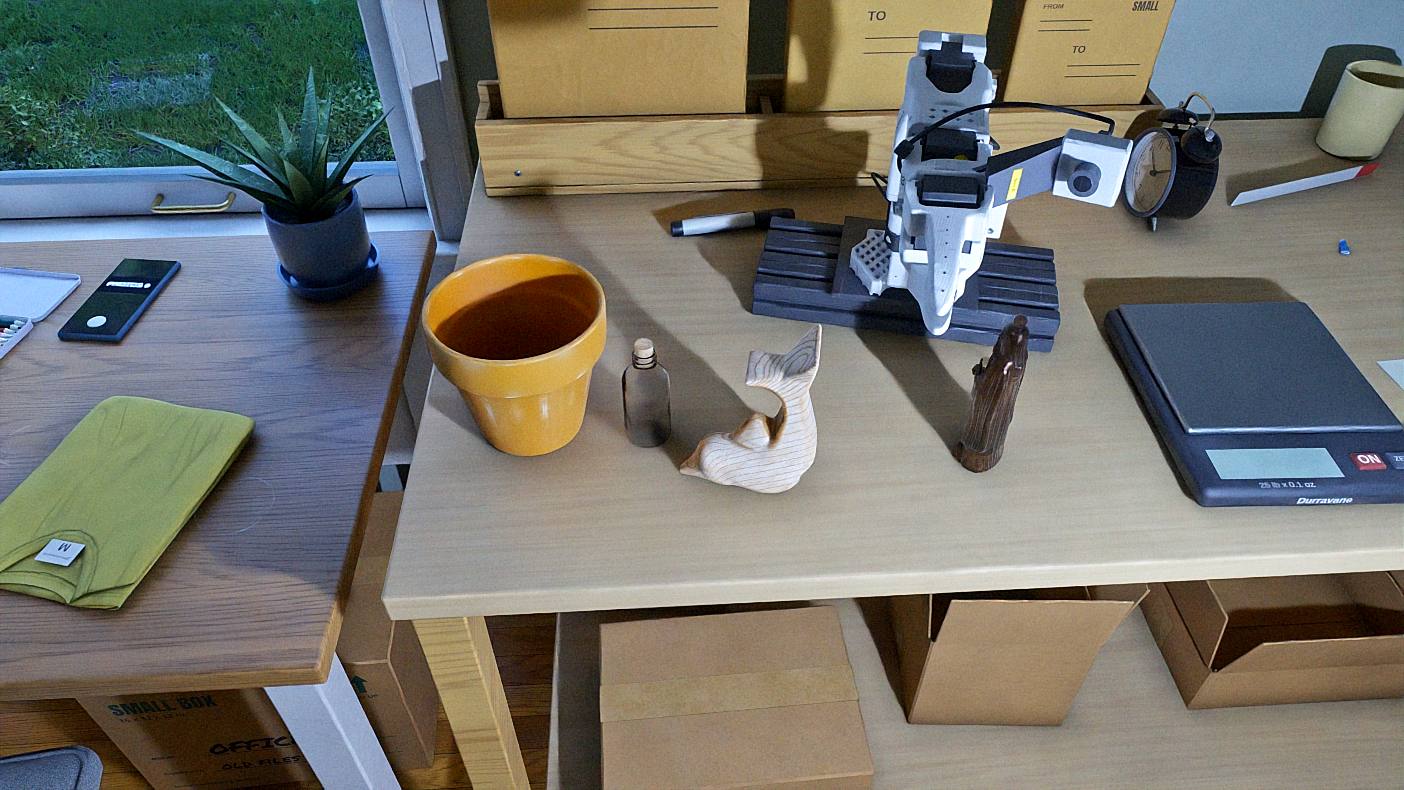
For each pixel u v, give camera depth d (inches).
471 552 28.88
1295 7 47.38
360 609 52.91
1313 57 49.27
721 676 46.12
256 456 38.13
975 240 20.79
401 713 54.29
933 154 23.65
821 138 42.56
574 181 43.23
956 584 29.00
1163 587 51.26
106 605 32.62
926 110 24.71
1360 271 39.87
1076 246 41.03
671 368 35.06
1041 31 40.58
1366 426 31.30
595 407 33.53
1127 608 40.66
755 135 42.25
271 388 41.03
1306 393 32.39
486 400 29.22
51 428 39.17
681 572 28.41
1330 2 47.32
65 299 45.42
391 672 51.39
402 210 54.93
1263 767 47.15
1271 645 43.11
